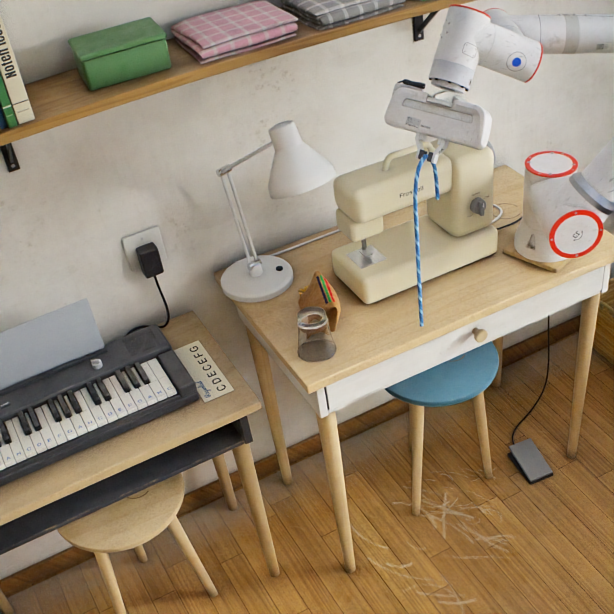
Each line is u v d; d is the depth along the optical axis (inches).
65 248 73.50
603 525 94.72
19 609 93.01
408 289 77.79
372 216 71.51
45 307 76.00
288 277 79.38
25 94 57.00
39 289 74.62
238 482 102.03
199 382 76.15
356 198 69.83
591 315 85.97
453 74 60.59
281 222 83.19
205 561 95.66
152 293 80.85
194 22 64.85
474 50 60.43
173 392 72.82
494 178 89.94
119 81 61.02
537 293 77.21
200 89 70.68
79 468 70.29
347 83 77.19
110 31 61.41
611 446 102.49
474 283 77.68
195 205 77.36
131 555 96.99
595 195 68.55
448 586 91.00
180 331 81.45
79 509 73.72
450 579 91.57
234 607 91.26
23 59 61.99
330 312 73.51
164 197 75.31
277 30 63.23
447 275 78.80
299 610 90.41
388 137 83.13
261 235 82.98
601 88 92.57
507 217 84.66
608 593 88.77
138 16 64.30
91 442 71.24
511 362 113.85
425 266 76.57
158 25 61.36
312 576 93.22
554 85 89.11
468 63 60.60
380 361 72.55
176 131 71.98
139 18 64.44
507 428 105.80
